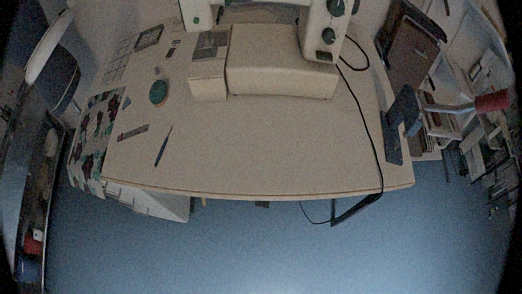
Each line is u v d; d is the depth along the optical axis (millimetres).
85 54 676
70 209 1017
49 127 1075
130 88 534
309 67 430
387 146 434
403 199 1115
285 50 450
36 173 810
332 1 285
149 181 414
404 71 688
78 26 507
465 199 1002
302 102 496
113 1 516
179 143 452
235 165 432
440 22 451
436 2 388
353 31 649
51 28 117
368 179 415
